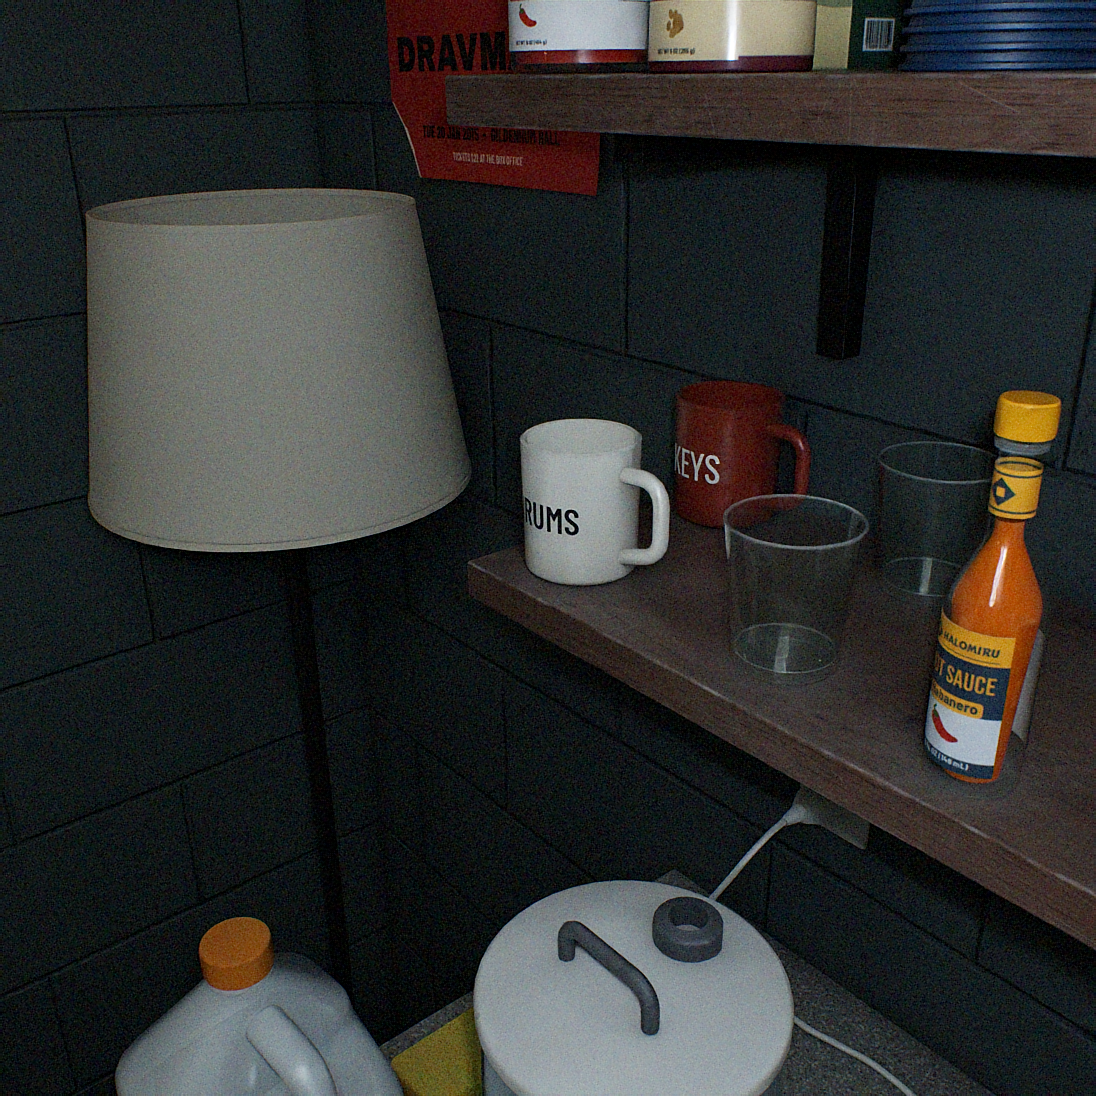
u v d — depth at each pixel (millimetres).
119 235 935
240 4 1214
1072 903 482
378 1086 745
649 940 666
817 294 820
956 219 720
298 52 1270
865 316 793
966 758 525
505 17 997
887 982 949
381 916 1766
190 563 1374
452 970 1636
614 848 1220
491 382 1170
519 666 1274
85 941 1439
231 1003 692
